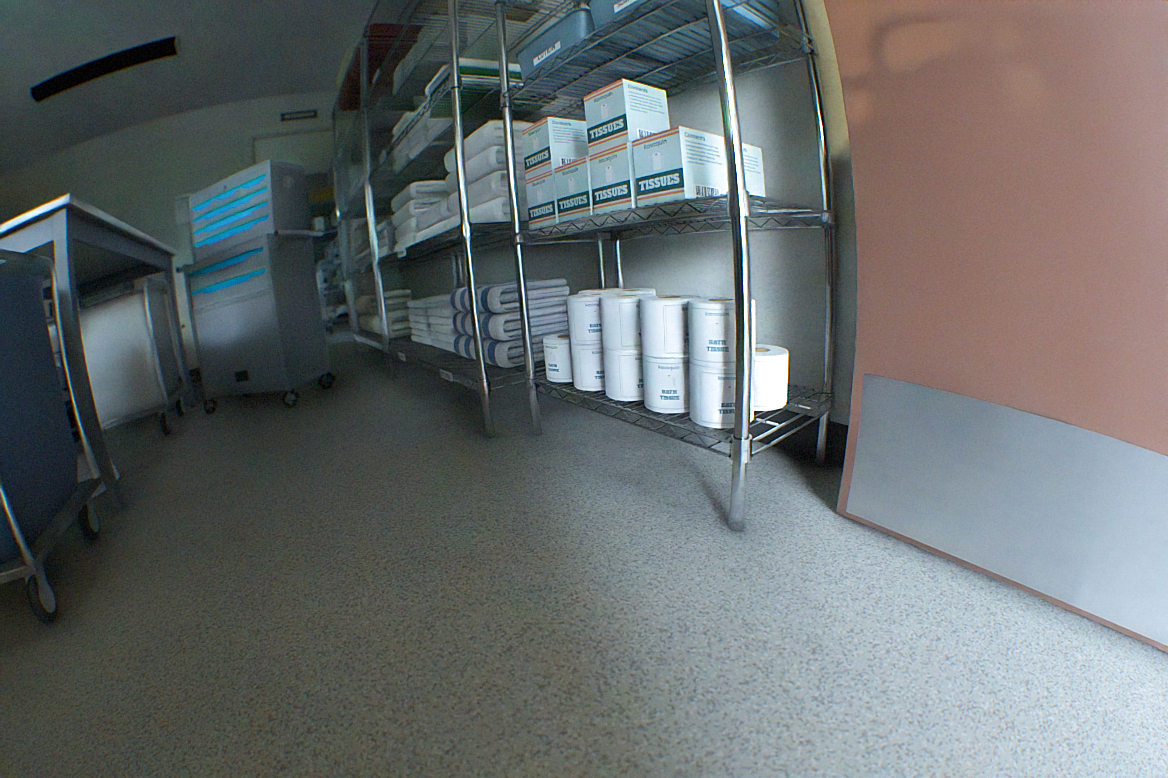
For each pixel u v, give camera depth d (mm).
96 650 398
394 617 581
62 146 1700
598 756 369
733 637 503
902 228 501
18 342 441
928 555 562
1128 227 211
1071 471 342
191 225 1610
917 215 475
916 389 542
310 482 1032
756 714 389
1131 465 257
